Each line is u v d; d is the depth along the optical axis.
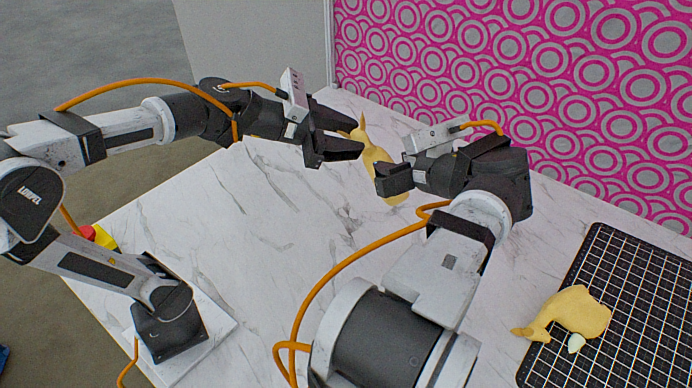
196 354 0.694
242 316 0.756
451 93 1.075
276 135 0.607
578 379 0.674
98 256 0.504
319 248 0.867
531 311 0.764
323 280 0.373
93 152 0.443
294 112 0.562
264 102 0.594
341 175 1.030
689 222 0.871
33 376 1.385
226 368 0.689
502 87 0.976
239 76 1.887
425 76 1.098
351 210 0.945
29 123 0.426
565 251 0.862
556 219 0.926
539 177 1.025
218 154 1.088
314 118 0.659
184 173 1.034
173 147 2.262
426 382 0.239
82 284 0.804
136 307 0.658
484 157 0.446
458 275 0.290
